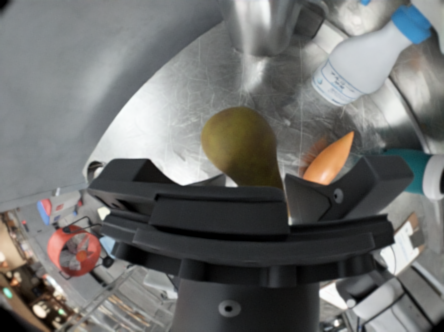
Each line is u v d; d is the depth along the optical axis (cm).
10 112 9.6
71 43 11.9
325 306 26.0
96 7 9.8
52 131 21.0
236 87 25.2
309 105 23.5
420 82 10.0
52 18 6.0
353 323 57.8
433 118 10.9
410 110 15.1
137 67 27.1
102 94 26.0
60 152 26.8
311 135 24.0
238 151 11.0
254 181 12.2
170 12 19.2
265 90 24.5
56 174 29.9
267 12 12.2
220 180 13.7
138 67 27.3
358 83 13.6
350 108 22.2
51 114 18.3
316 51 22.0
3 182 12.8
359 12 10.0
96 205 142.8
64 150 27.7
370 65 10.4
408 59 9.5
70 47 12.3
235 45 23.1
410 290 39.0
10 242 183.7
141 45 22.6
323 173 20.0
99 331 75.1
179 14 20.8
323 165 20.0
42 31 6.3
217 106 26.0
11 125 10.9
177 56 26.3
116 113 34.5
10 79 6.6
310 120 23.8
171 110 27.4
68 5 6.2
